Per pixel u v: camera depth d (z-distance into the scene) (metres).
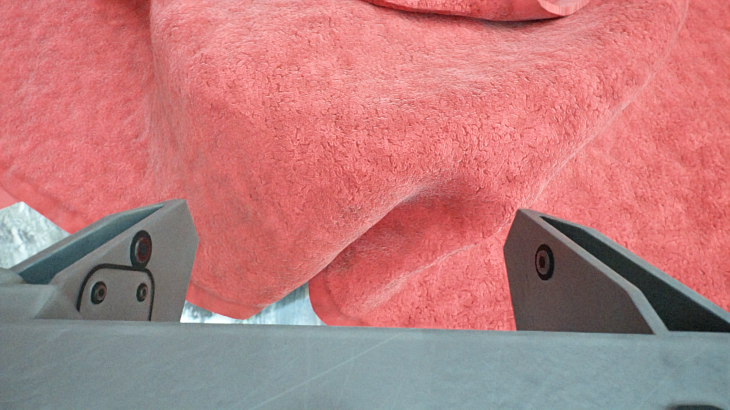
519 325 0.092
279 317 0.197
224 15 0.167
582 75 0.145
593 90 0.144
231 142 0.157
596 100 0.144
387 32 0.171
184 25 0.167
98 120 0.240
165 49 0.170
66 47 0.261
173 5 0.172
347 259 0.187
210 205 0.175
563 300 0.073
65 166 0.230
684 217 0.199
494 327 0.186
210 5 0.171
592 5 0.175
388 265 0.170
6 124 0.242
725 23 0.238
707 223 0.197
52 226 0.221
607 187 0.207
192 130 0.169
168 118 0.187
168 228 0.085
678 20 0.156
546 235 0.080
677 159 0.210
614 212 0.202
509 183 0.144
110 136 0.235
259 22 0.163
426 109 0.143
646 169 0.209
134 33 0.261
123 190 0.221
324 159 0.146
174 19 0.169
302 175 0.149
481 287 0.193
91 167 0.228
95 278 0.062
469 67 0.160
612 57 0.148
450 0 0.167
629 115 0.218
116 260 0.067
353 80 0.156
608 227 0.199
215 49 0.159
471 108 0.140
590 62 0.148
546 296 0.079
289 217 0.159
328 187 0.148
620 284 0.059
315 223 0.157
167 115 0.187
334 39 0.162
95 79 0.251
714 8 0.242
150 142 0.223
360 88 0.153
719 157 0.209
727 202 0.200
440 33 0.175
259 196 0.160
